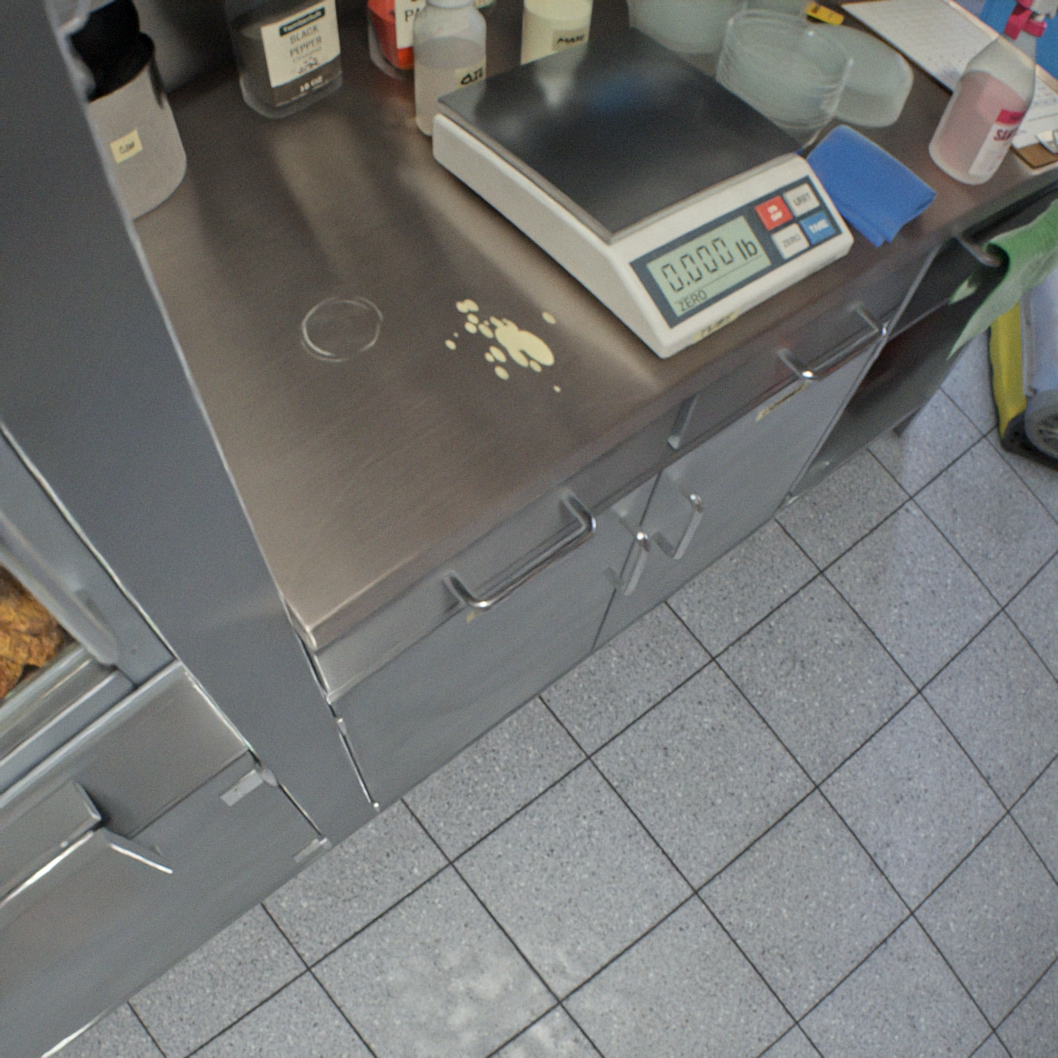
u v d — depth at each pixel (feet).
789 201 2.198
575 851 4.995
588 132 2.150
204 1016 4.807
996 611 5.300
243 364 2.288
